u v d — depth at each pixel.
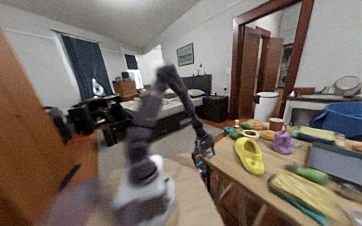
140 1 2.437
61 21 2.829
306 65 1.634
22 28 2.293
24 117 1.177
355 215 0.343
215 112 2.675
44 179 1.172
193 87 3.523
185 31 3.227
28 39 2.367
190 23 3.042
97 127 3.333
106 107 3.656
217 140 2.047
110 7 2.519
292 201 0.383
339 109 1.136
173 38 3.728
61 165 1.496
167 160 0.769
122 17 2.956
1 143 0.859
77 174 1.618
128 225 0.303
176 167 0.701
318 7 1.423
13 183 0.844
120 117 2.249
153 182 0.420
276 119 0.834
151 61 6.539
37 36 2.478
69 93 3.031
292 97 1.546
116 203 0.361
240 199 0.579
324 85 1.556
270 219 0.911
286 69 5.959
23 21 2.304
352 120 0.840
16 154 0.953
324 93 1.508
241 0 2.016
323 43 1.468
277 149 0.622
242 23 2.109
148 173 0.416
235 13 2.153
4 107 0.996
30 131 1.207
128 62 5.038
